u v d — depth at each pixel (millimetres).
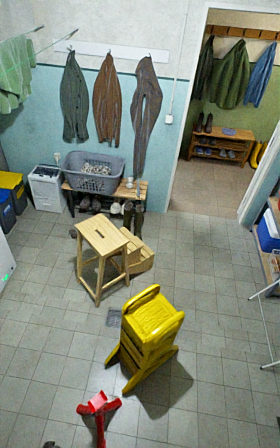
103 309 2321
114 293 2440
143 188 2866
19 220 3035
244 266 2758
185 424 1772
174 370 2005
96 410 1379
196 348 2132
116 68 2233
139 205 2807
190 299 2444
